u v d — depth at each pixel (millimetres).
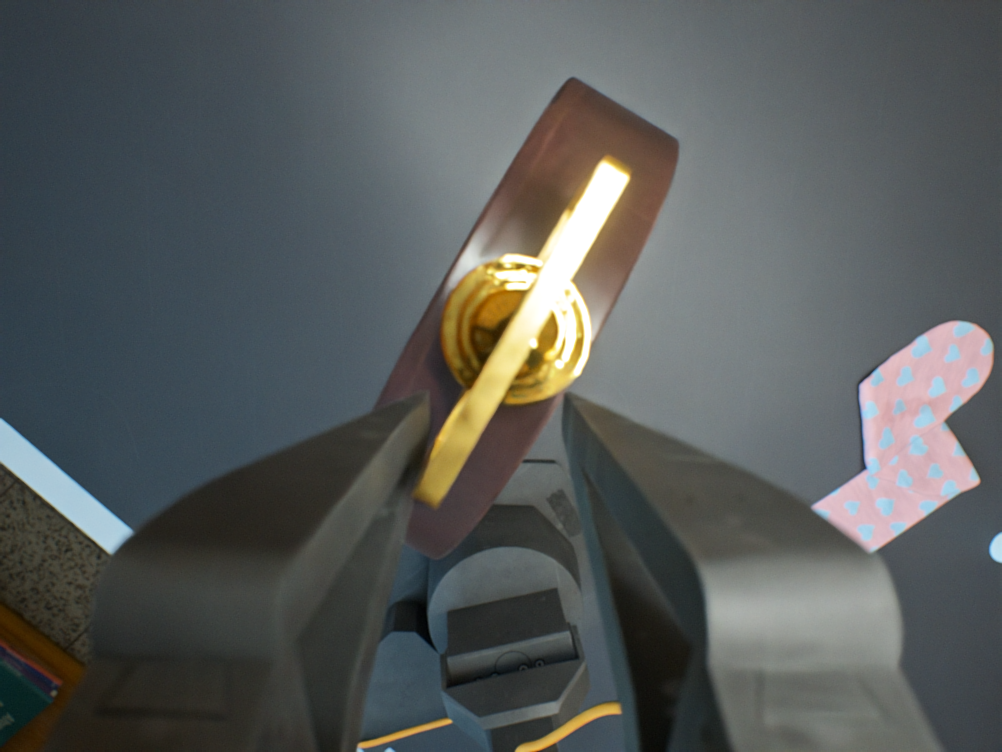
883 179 569
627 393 600
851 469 632
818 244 579
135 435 582
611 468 106
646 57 535
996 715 712
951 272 592
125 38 508
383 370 582
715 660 70
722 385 604
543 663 497
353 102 529
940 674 694
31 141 521
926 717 706
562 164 161
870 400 604
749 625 69
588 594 635
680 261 575
